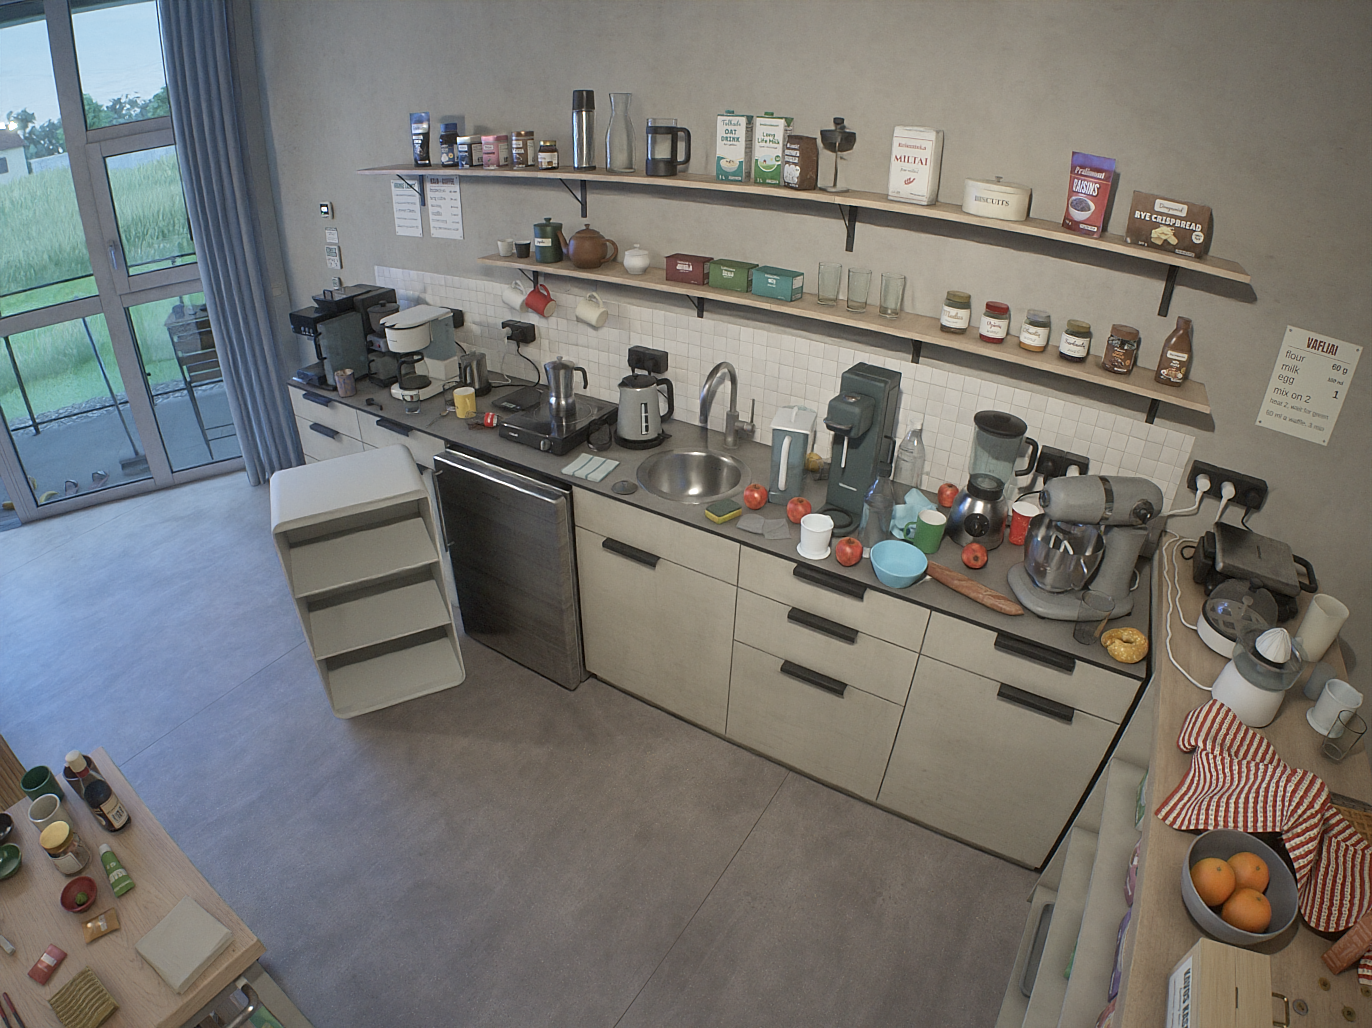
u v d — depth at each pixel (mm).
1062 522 1660
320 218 3350
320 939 1792
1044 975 1381
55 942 906
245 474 4160
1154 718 1313
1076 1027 1045
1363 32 1113
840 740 2140
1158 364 1639
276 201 3504
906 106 1796
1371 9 1079
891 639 1880
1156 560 1940
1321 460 1563
